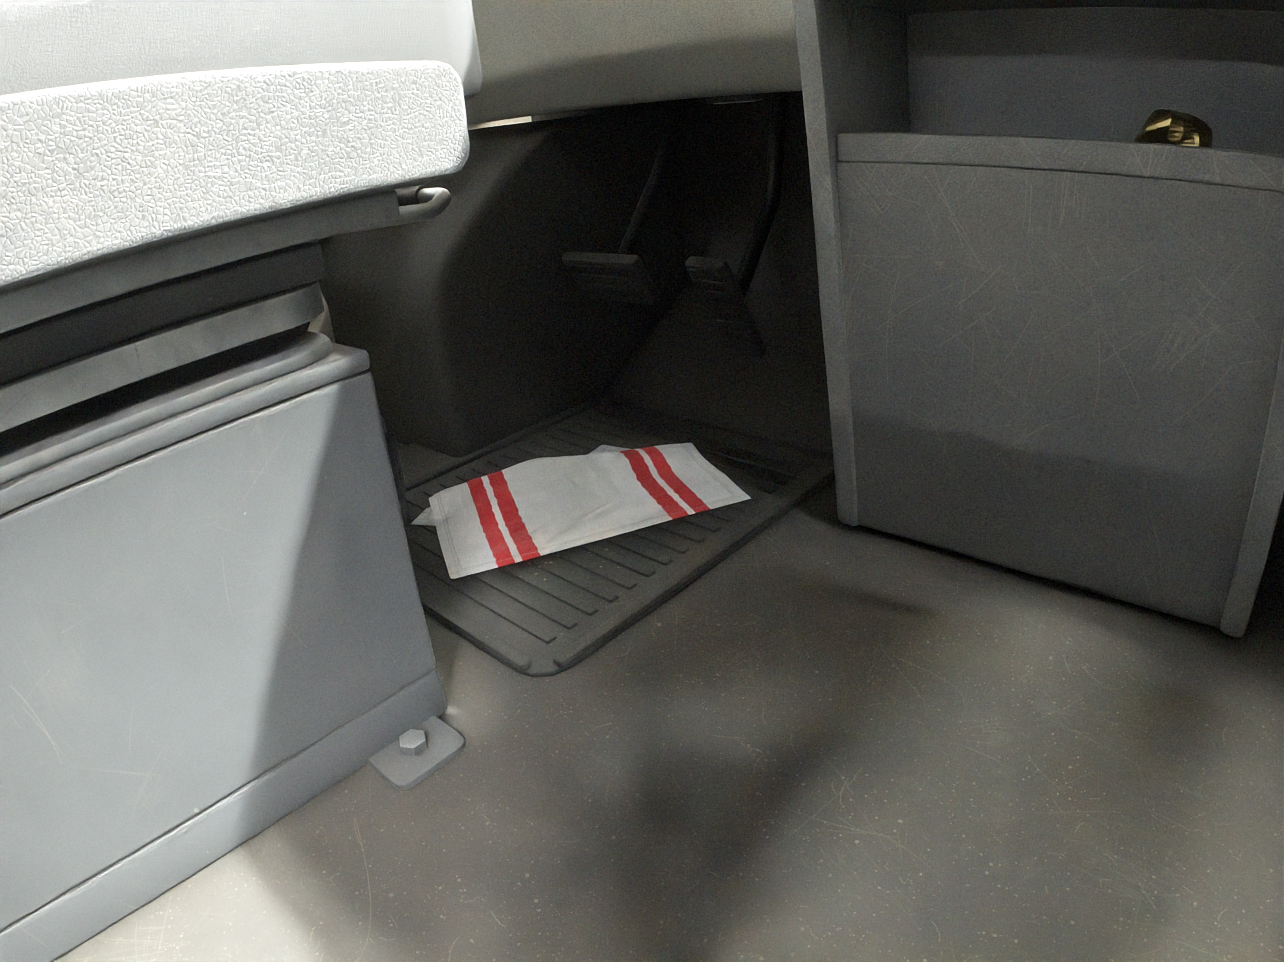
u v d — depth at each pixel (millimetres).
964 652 534
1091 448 511
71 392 326
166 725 382
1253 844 342
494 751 496
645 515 747
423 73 368
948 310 542
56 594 329
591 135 991
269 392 399
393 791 468
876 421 629
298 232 402
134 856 375
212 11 302
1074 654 512
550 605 635
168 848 389
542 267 976
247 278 391
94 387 334
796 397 942
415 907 388
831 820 419
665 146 915
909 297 559
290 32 332
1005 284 505
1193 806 375
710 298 833
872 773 446
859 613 591
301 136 330
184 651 385
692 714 512
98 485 339
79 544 335
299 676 441
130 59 282
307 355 418
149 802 378
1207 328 421
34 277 261
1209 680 462
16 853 322
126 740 365
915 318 562
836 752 466
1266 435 416
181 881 398
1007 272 501
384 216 439
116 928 366
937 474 612
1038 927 334
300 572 431
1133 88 504
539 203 952
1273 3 380
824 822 418
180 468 369
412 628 498
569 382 1048
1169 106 490
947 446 594
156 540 365
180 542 375
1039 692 485
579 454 896
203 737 399
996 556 607
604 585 655
